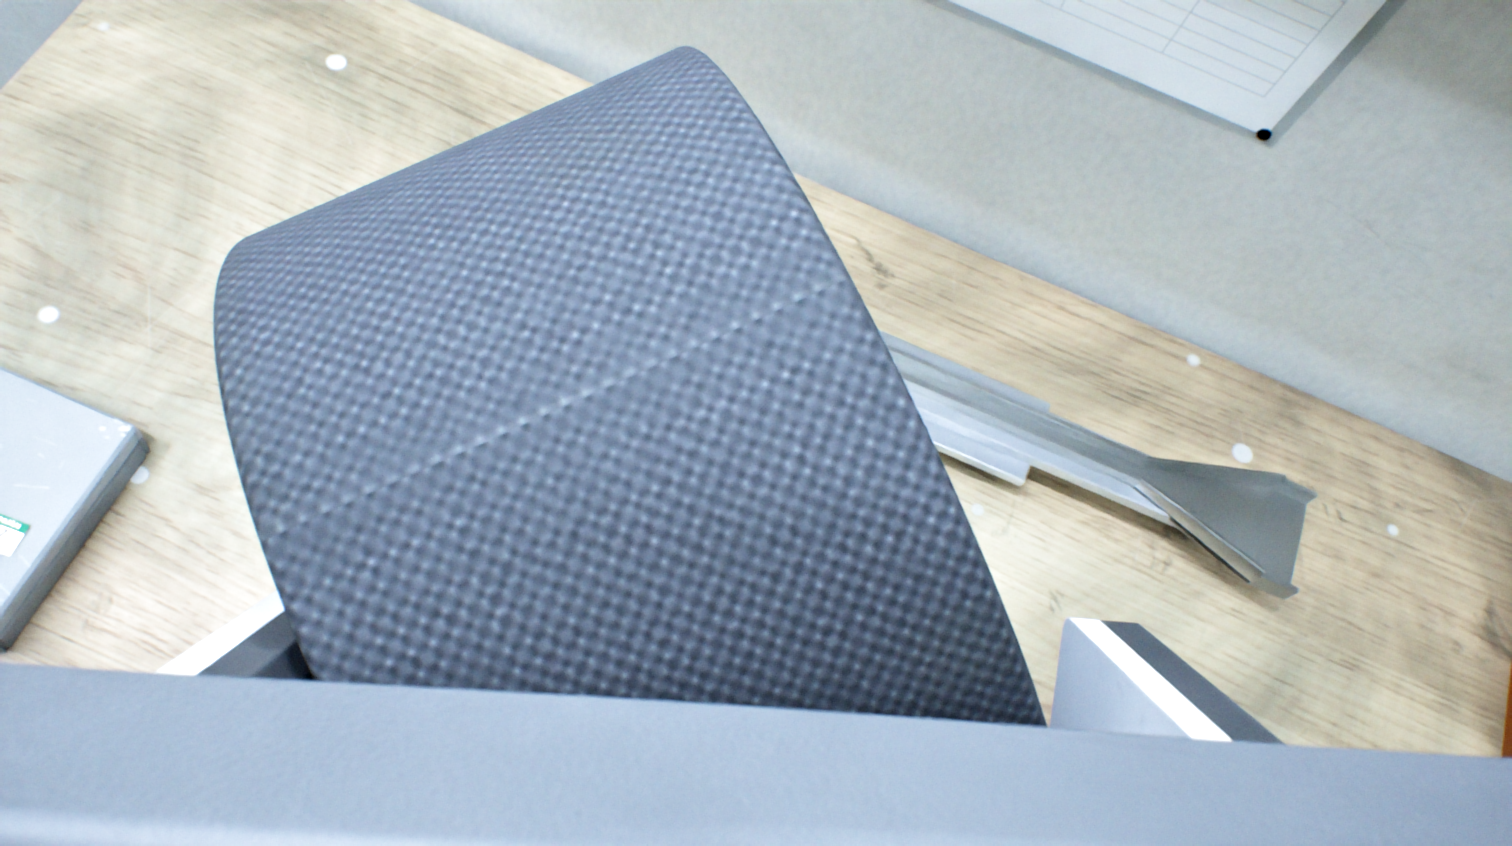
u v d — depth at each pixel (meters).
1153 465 0.568
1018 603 0.576
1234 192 0.575
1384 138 0.520
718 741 0.060
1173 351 0.652
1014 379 0.627
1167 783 0.059
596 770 0.057
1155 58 0.527
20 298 0.555
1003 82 0.571
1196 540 0.563
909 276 0.643
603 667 0.098
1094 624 0.125
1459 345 0.603
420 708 0.061
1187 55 0.520
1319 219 0.570
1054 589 0.582
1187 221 0.601
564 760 0.057
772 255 0.102
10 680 0.061
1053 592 0.581
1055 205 0.625
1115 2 0.511
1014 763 0.060
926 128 0.613
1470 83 0.483
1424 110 0.501
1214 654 0.582
